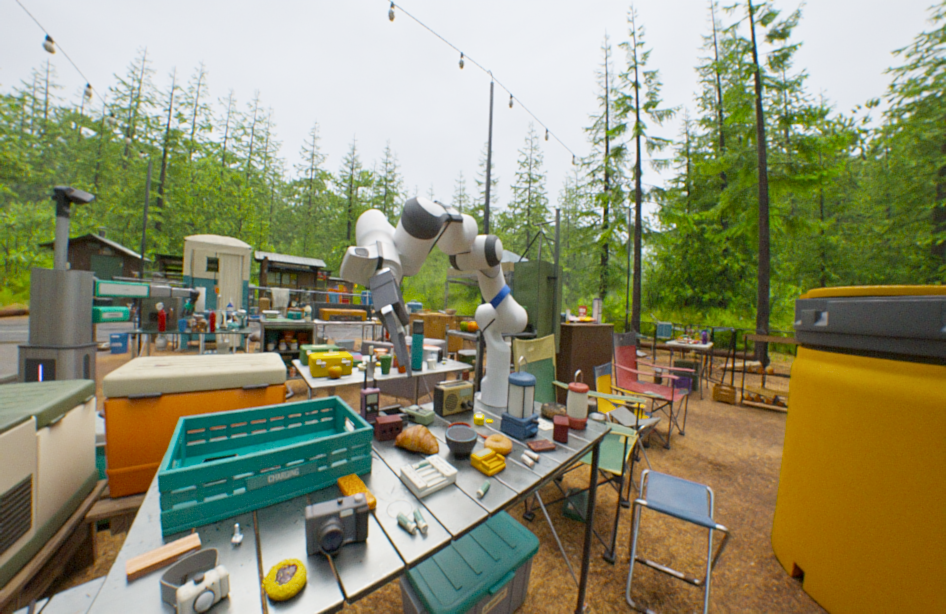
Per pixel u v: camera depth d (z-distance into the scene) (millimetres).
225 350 3556
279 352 3134
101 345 4526
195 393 1011
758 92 7376
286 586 341
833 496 943
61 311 1308
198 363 1127
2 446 617
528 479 674
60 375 1294
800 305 1275
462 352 5440
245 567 374
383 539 466
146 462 901
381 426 820
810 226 6541
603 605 1049
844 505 904
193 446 604
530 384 910
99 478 1104
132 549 361
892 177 8710
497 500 592
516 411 919
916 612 754
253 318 3747
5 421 641
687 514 964
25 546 680
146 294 1893
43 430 738
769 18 7343
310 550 414
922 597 746
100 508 796
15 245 11042
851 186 13742
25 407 722
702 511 1026
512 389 933
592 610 1030
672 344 4302
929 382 752
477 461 709
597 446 1006
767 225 7281
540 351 2000
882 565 805
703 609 913
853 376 920
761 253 7386
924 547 744
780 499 1238
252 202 19666
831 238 9197
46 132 17130
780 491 1254
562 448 840
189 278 4949
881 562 807
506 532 1135
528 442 848
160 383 931
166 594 302
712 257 11401
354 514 452
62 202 1430
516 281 2668
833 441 965
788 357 7747
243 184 25028
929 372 755
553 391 2055
